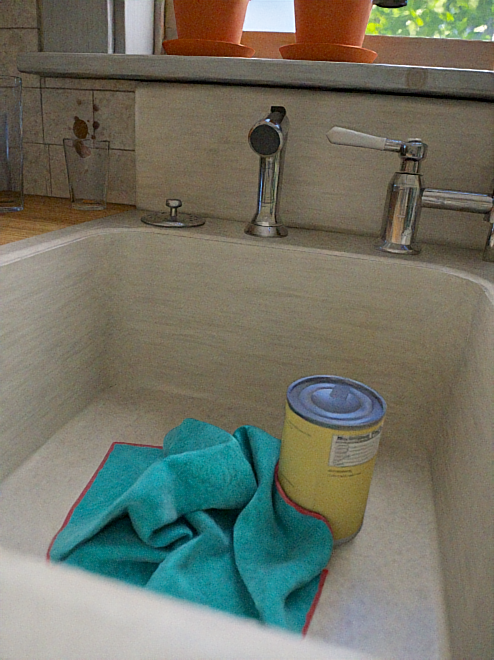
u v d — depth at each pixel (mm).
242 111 607
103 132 691
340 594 352
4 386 423
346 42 569
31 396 460
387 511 436
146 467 466
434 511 433
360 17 562
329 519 383
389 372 538
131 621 119
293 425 374
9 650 109
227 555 374
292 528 394
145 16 687
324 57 562
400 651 314
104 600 124
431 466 486
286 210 635
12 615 117
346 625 329
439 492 433
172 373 607
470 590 303
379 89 557
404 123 565
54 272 475
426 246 587
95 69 609
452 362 485
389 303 517
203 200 658
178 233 561
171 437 469
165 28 726
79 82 675
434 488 454
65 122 700
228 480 389
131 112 671
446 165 569
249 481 401
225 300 562
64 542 341
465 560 326
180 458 379
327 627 327
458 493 377
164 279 574
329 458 363
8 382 427
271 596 315
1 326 412
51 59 619
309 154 604
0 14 670
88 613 120
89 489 431
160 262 569
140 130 648
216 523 388
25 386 450
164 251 564
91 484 438
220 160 635
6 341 420
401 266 503
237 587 348
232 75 572
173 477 375
